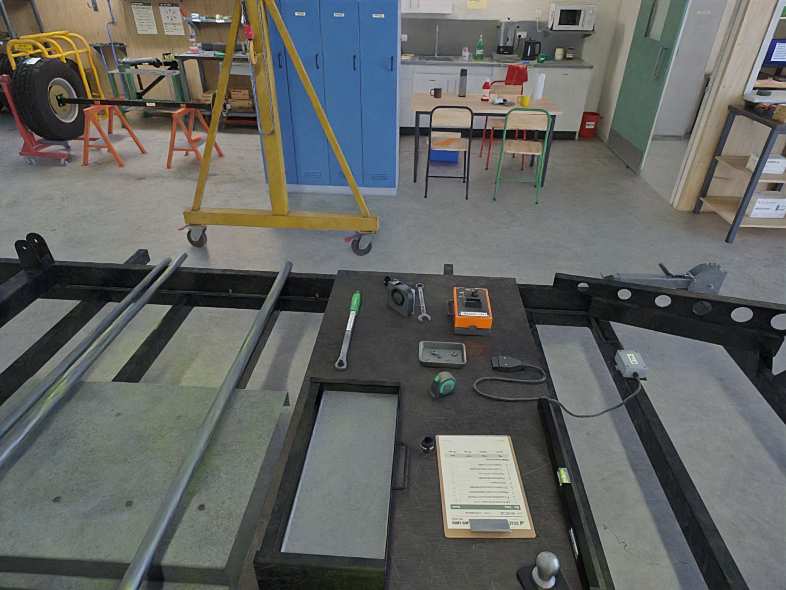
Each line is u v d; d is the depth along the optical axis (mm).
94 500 1375
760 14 3701
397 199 4669
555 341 2861
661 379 2603
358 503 1221
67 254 3652
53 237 3880
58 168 5230
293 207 4467
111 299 2456
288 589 1103
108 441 1546
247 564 1174
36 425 1526
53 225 4063
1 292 2161
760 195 3992
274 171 3382
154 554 1186
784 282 3470
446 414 1589
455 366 1773
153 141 6137
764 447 2236
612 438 2261
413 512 1296
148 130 6559
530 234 4067
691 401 2471
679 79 6122
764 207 3973
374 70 4131
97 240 3850
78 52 6460
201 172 3448
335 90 4233
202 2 6387
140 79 6713
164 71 6280
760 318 2024
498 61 6060
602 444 2231
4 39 6191
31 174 5061
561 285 2275
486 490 1352
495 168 5482
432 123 4367
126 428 1591
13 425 1525
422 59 6434
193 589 1259
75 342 2789
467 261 3660
